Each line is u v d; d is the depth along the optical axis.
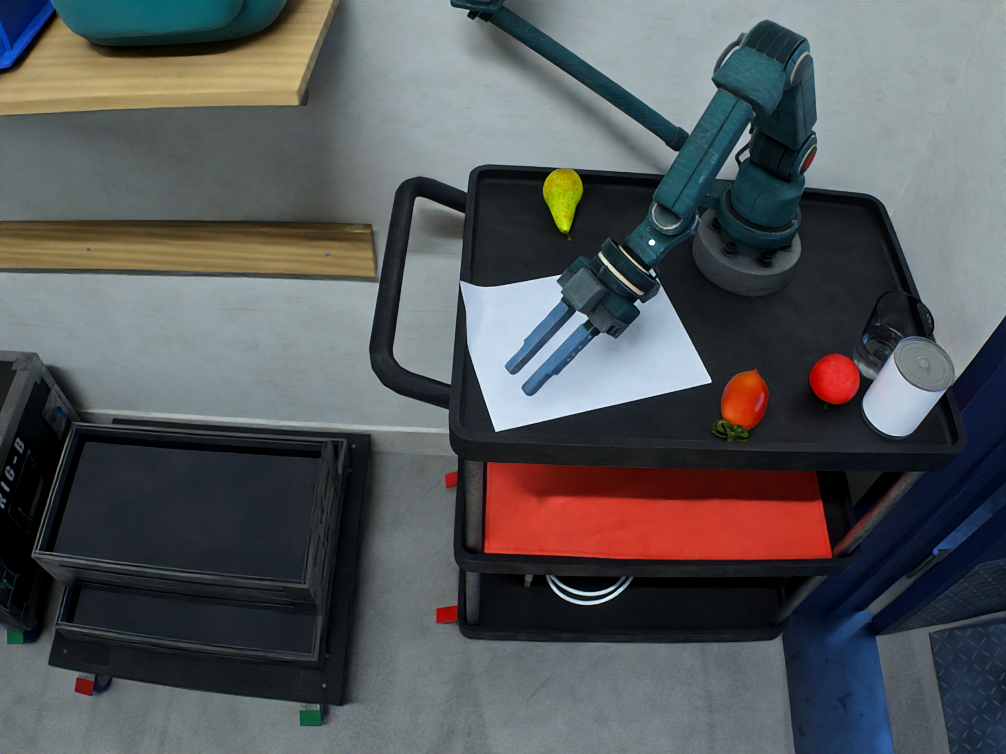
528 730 1.529
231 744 1.454
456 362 0.967
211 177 1.225
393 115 1.139
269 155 1.193
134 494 1.429
